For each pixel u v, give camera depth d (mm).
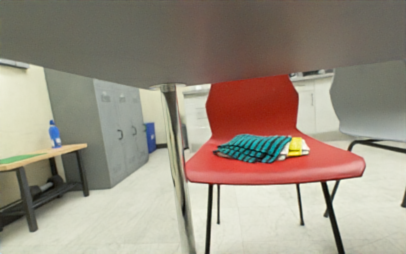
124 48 179
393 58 420
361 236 838
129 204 1388
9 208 1208
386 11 160
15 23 117
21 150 1413
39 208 1487
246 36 183
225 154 689
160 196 1464
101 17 121
